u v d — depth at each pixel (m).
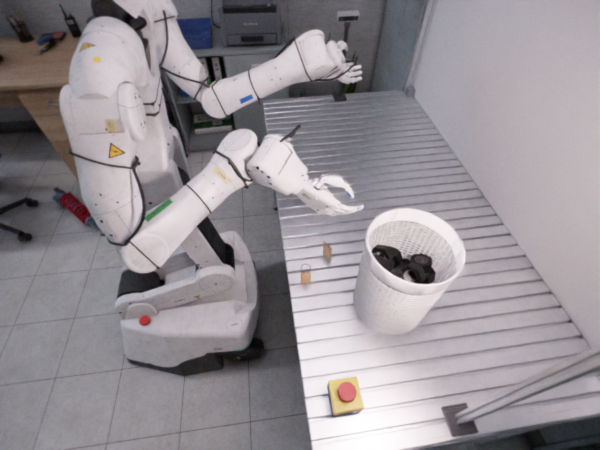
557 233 0.914
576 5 0.792
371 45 2.577
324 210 0.786
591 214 0.812
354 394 0.708
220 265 1.244
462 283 0.971
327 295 0.958
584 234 0.836
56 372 1.541
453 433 0.721
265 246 2.008
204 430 1.396
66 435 1.383
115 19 0.589
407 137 1.427
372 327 0.880
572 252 0.875
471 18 1.165
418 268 0.785
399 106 1.584
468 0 1.171
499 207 1.130
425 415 0.753
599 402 0.772
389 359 0.832
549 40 0.873
